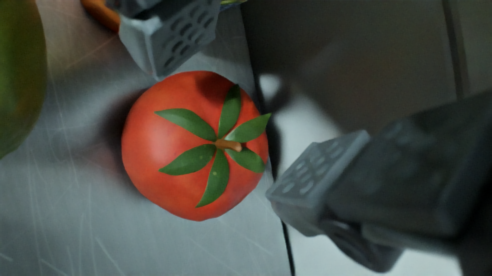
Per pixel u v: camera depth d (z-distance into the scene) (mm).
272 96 199
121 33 57
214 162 104
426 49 125
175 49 58
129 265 122
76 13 112
